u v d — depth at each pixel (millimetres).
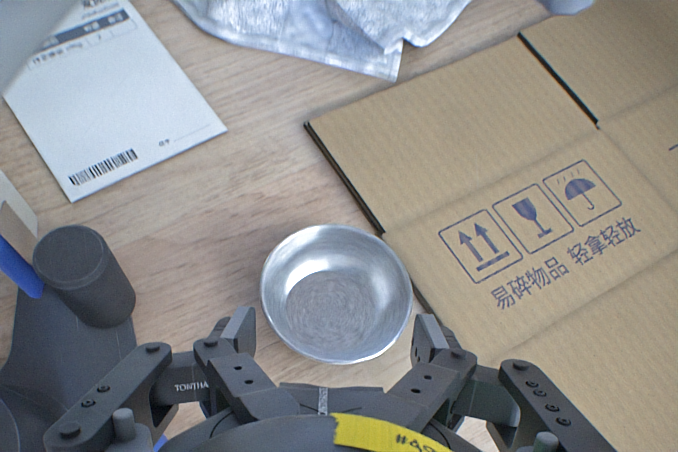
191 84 295
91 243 200
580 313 263
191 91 294
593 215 284
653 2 349
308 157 289
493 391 146
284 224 273
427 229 270
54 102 284
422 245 267
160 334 246
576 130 304
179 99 293
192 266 259
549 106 308
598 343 258
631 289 271
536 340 255
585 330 260
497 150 293
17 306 241
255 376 126
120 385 130
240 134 289
